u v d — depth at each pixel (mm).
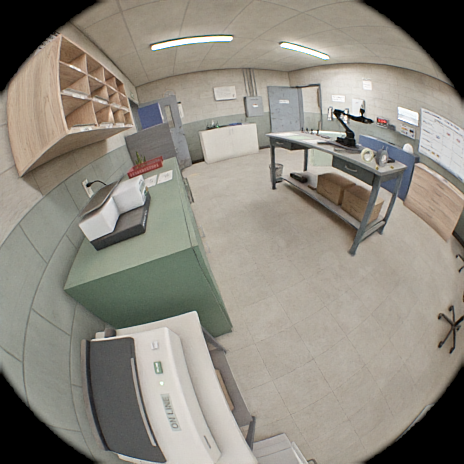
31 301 218
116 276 464
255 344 974
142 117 1617
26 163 219
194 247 504
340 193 1592
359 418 297
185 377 320
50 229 413
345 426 296
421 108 764
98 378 228
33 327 179
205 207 2447
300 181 2235
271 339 982
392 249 1279
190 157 4330
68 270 477
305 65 2486
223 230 1973
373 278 1123
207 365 385
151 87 2767
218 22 800
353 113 2342
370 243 1426
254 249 1670
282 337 977
